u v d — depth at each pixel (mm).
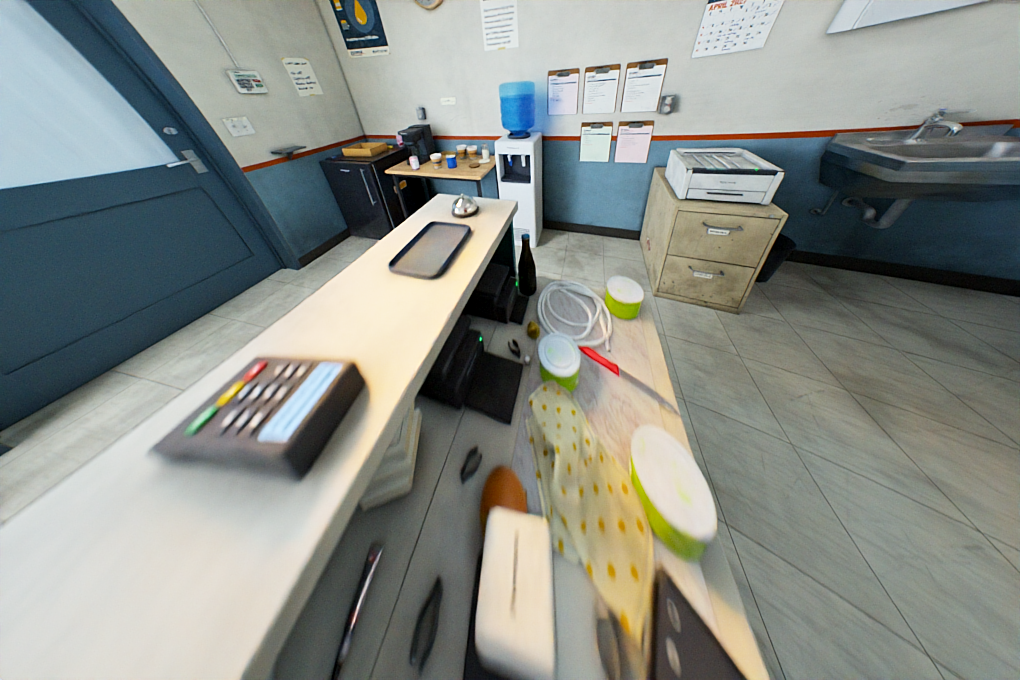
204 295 1881
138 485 315
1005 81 1382
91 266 1560
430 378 553
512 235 846
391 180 2304
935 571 940
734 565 897
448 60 2068
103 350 1624
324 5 2222
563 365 566
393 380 354
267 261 2157
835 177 1562
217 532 275
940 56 1381
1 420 1483
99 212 1555
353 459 294
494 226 677
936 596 912
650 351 659
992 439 1185
